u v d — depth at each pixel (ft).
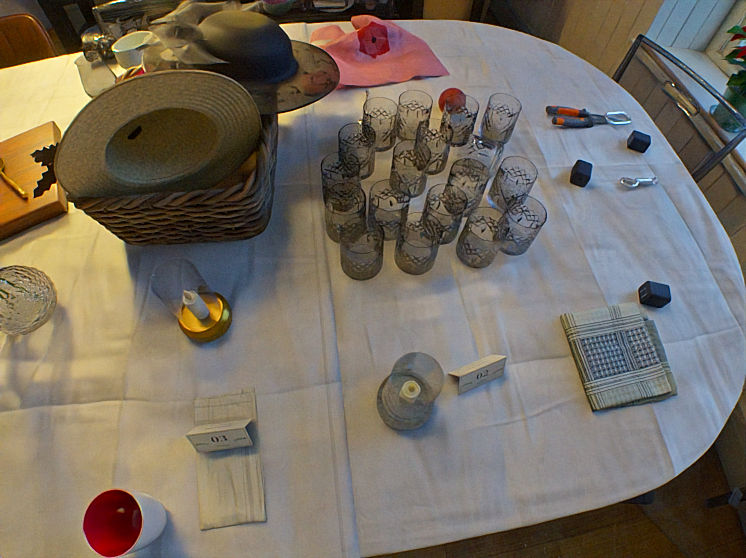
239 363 2.104
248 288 2.320
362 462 1.881
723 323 2.267
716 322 2.270
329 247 2.465
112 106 1.538
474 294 2.333
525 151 2.928
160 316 2.222
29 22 3.661
